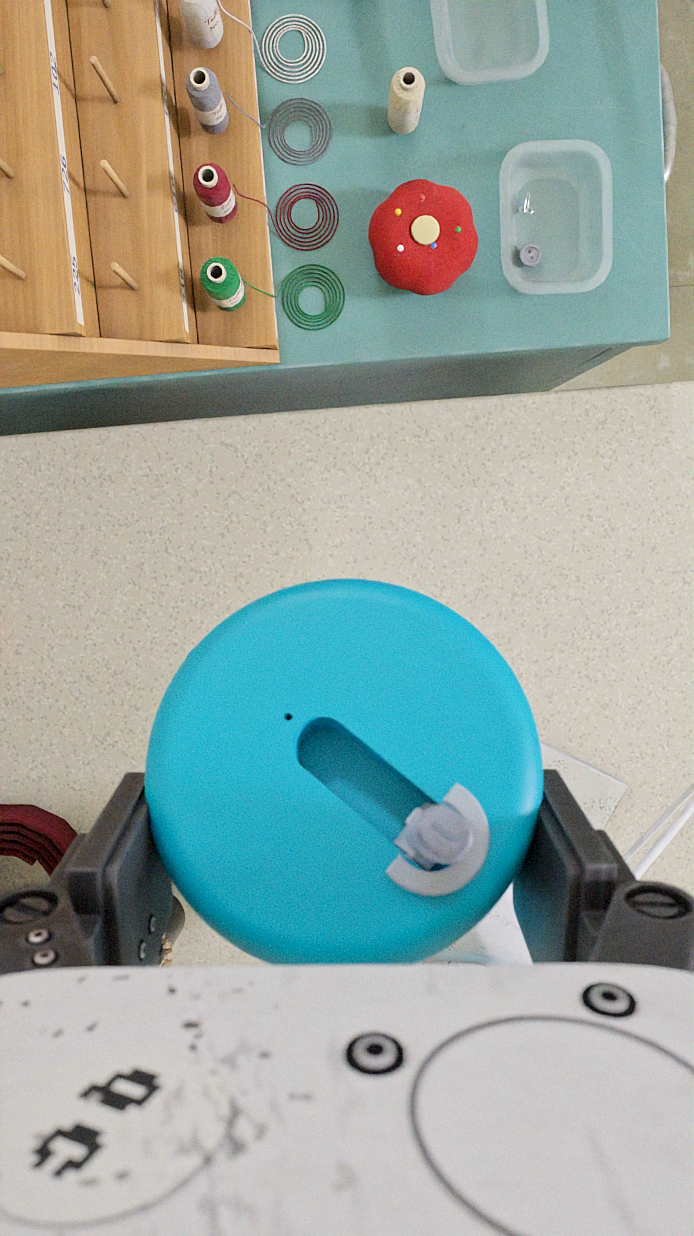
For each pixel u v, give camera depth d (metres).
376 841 0.141
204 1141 0.066
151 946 0.148
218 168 0.421
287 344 0.502
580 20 0.473
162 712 0.152
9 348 0.393
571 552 0.550
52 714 0.568
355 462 0.542
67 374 0.478
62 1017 0.084
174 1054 0.077
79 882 0.124
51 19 0.393
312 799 0.144
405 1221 0.058
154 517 0.548
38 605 0.557
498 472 0.542
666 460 0.541
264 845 0.142
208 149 0.467
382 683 0.150
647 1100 0.071
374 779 0.155
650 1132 0.067
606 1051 0.078
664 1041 0.080
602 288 0.496
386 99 0.480
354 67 0.478
